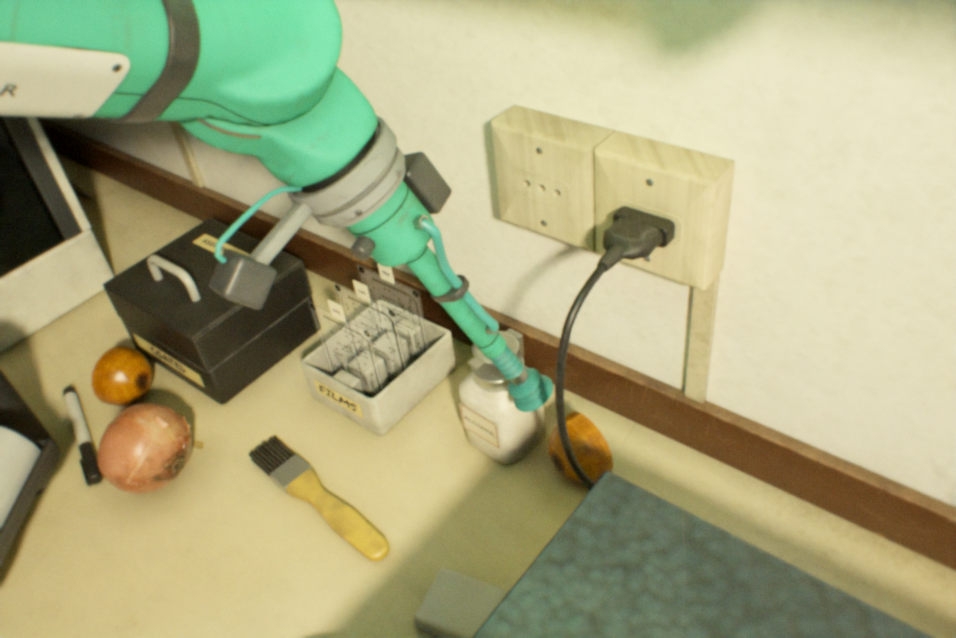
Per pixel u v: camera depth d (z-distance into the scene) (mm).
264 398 766
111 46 327
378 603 591
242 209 933
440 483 668
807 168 476
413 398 729
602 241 573
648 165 511
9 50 297
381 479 678
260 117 403
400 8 610
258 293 433
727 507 621
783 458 605
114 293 775
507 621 402
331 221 462
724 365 609
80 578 636
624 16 495
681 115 509
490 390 636
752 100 473
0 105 322
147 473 652
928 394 511
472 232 709
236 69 379
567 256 650
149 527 666
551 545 431
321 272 896
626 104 531
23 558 656
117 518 677
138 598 616
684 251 531
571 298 676
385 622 580
